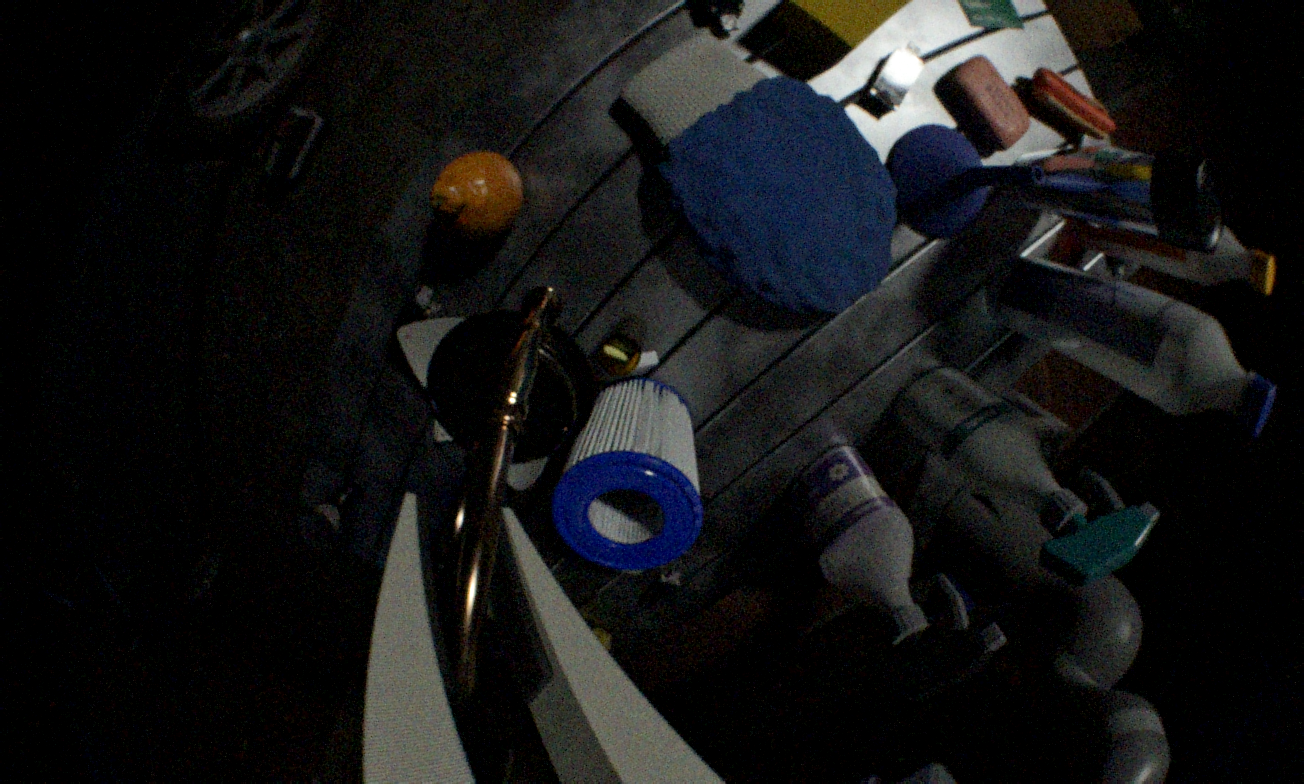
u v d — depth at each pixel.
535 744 2.869
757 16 0.150
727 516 0.447
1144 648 2.915
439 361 0.105
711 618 1.786
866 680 2.641
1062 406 1.307
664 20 0.150
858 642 2.194
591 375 0.131
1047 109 0.176
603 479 0.230
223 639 1.536
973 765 3.824
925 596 1.987
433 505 0.378
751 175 0.209
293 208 0.462
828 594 1.802
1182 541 2.266
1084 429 1.410
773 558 0.502
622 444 0.234
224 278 0.440
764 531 0.470
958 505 0.654
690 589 0.518
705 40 0.155
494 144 0.188
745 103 0.182
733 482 0.423
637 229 0.256
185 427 0.503
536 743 2.847
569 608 0.053
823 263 0.253
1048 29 0.112
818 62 0.179
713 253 0.249
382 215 0.605
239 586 1.267
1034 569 0.502
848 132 0.197
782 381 0.355
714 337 0.321
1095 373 1.217
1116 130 0.544
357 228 0.596
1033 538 0.529
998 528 0.582
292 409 0.826
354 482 0.330
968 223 0.257
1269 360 0.942
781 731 2.745
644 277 0.281
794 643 2.058
